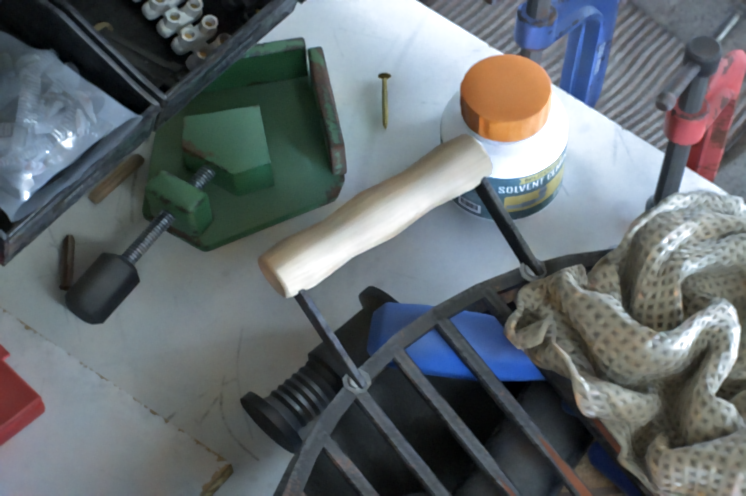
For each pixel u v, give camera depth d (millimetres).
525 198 1041
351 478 776
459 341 800
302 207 1070
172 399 1021
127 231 1075
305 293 772
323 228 773
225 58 902
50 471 986
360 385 782
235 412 1016
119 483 982
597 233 1064
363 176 1088
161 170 1048
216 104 1107
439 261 1058
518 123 986
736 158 2202
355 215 774
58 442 994
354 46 1134
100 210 1083
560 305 796
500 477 782
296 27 1142
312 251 767
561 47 2282
